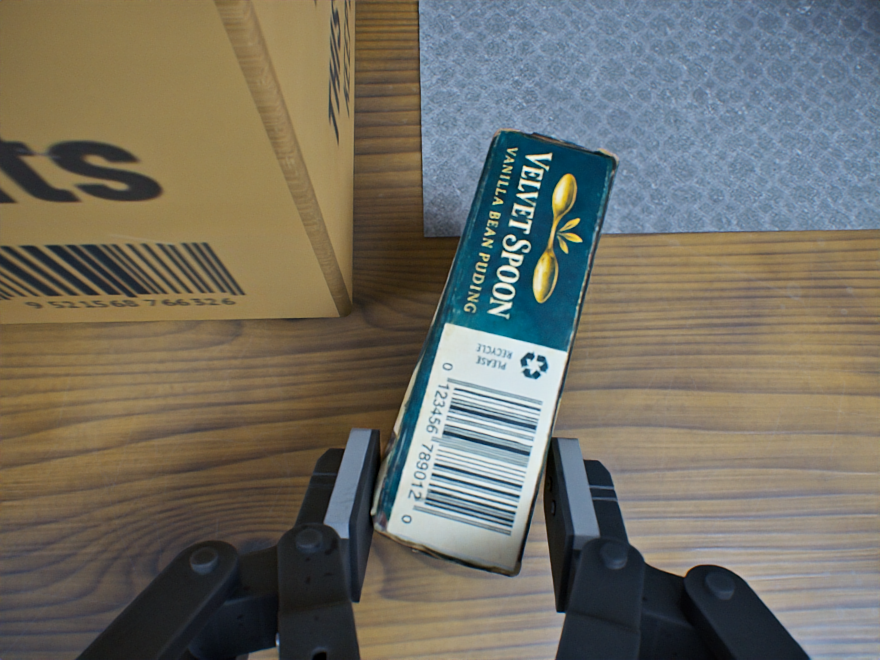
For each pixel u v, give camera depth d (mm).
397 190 276
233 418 249
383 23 299
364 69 292
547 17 301
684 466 248
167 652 112
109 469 242
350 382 253
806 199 278
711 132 286
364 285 264
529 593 234
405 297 263
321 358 256
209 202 169
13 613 228
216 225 181
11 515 237
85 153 147
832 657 231
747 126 287
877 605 236
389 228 271
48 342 255
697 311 265
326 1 205
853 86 294
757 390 256
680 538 240
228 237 189
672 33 300
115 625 115
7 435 245
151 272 211
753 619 120
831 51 299
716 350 260
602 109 288
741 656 113
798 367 259
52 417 247
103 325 257
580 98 289
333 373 254
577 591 125
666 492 245
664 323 263
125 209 171
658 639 128
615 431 251
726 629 118
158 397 250
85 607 229
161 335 257
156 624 116
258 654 227
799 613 234
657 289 267
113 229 182
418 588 234
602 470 165
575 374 256
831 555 240
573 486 153
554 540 157
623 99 290
